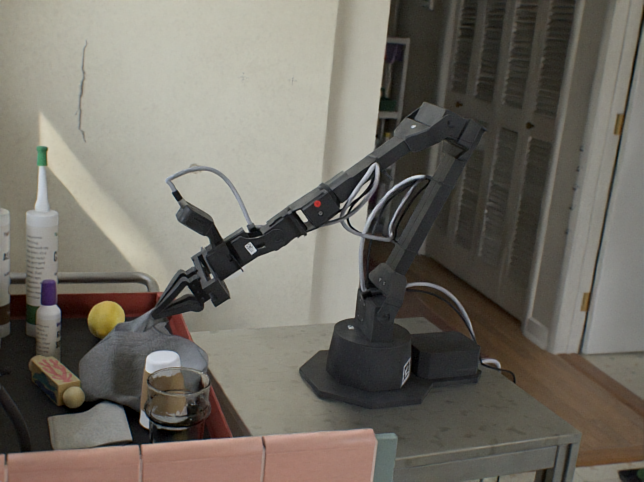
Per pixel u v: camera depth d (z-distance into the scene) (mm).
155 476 747
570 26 3764
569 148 3714
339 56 2240
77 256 2134
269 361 1396
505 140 4293
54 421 1142
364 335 1326
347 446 800
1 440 1091
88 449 732
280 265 2310
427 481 1164
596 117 3525
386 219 5552
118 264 2172
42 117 2014
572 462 1263
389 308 1285
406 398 1289
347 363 1304
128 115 2073
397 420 1236
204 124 2137
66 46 1985
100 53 2013
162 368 1112
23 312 1490
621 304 3793
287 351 1443
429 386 1339
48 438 1107
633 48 3479
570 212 3678
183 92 2098
